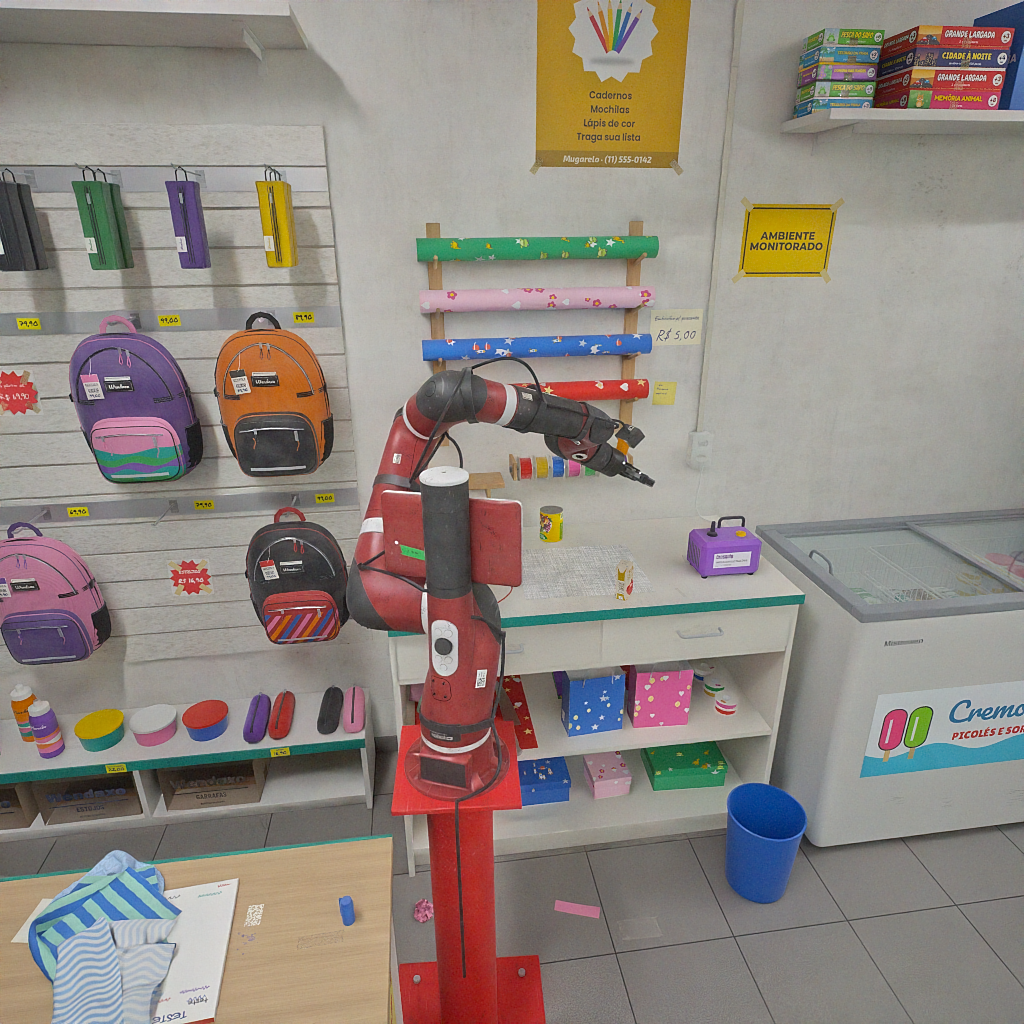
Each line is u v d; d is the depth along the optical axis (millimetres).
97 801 2350
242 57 1778
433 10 1796
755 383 2299
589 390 2149
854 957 1880
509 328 2123
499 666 1886
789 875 2027
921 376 2372
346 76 1824
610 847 2223
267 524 2227
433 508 1140
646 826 2239
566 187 1997
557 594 1917
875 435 2432
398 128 1884
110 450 1861
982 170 2141
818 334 2266
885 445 2453
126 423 1844
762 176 2059
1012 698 2037
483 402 1401
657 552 2168
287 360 1846
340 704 2380
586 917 1997
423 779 1322
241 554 2253
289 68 1800
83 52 1730
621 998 1784
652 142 1983
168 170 1826
